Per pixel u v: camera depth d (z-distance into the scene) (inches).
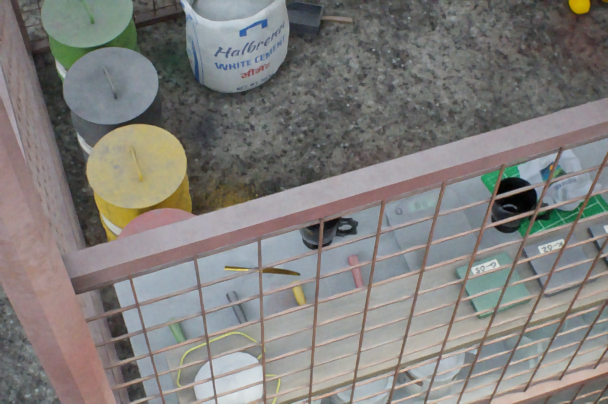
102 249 46.18
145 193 123.60
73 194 140.62
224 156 143.41
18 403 126.91
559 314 76.80
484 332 75.83
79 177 141.86
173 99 147.86
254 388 72.39
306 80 149.38
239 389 64.53
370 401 86.66
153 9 150.47
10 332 131.26
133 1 156.19
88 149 135.77
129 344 130.49
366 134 145.07
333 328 75.99
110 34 134.49
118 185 124.12
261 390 73.11
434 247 97.82
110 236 133.44
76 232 126.75
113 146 126.68
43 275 39.08
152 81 131.02
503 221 56.54
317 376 74.27
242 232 47.01
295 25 152.22
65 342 43.96
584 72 150.00
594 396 118.17
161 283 96.89
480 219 100.03
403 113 146.71
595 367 85.49
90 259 45.95
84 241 134.16
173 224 46.77
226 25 134.55
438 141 144.52
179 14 152.12
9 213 34.89
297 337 75.67
